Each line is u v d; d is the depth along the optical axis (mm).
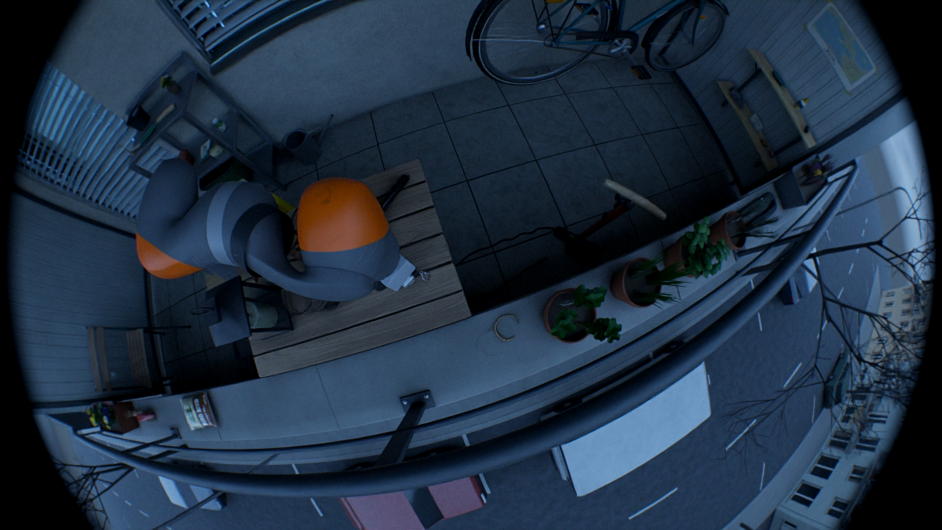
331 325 668
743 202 765
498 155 1558
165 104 662
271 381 659
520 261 1454
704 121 1582
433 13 1072
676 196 1528
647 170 1556
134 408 582
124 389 734
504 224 1488
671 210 1511
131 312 1101
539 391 500
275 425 633
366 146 1573
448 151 1563
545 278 1438
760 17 663
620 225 1490
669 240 735
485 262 1453
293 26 806
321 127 1559
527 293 1425
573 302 562
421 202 727
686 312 524
